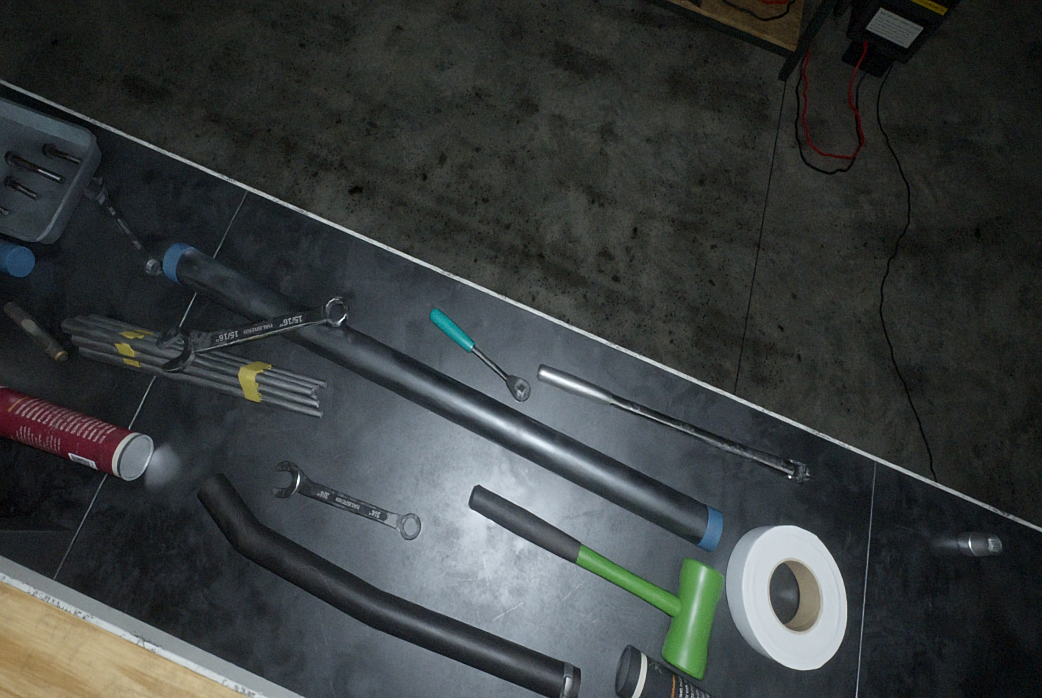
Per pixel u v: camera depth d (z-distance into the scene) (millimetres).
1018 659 723
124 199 799
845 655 706
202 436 716
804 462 774
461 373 768
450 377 728
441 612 681
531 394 768
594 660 680
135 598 658
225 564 676
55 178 783
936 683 706
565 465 698
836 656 705
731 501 750
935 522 765
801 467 746
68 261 766
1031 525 775
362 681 653
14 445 694
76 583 657
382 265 804
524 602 692
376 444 732
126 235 777
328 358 732
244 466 710
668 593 677
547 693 637
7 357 723
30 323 726
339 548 692
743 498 752
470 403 706
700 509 696
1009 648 726
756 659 696
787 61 2184
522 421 708
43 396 714
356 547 694
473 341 769
